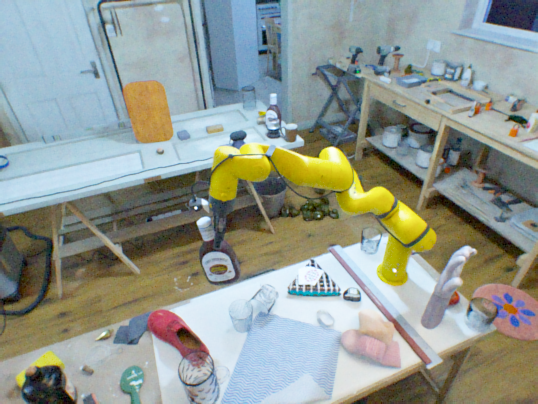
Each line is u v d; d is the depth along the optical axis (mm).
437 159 2601
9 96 2950
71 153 2283
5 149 2352
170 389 1094
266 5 6522
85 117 3266
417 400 1727
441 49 2986
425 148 2914
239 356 1168
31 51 2841
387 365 1107
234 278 1097
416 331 1213
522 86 2447
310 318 1273
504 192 2617
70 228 2508
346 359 1144
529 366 1835
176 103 3502
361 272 1433
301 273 1379
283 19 3524
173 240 2743
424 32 3104
